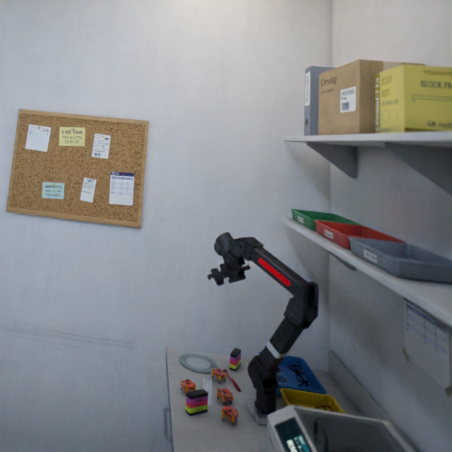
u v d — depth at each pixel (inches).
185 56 81.91
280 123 78.05
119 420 72.61
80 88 82.97
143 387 73.08
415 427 47.96
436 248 46.80
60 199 79.41
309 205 75.22
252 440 50.68
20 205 79.98
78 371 74.55
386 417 52.33
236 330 73.09
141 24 83.86
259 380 55.29
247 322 73.12
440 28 49.00
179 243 76.37
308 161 76.46
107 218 77.97
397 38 57.66
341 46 75.09
